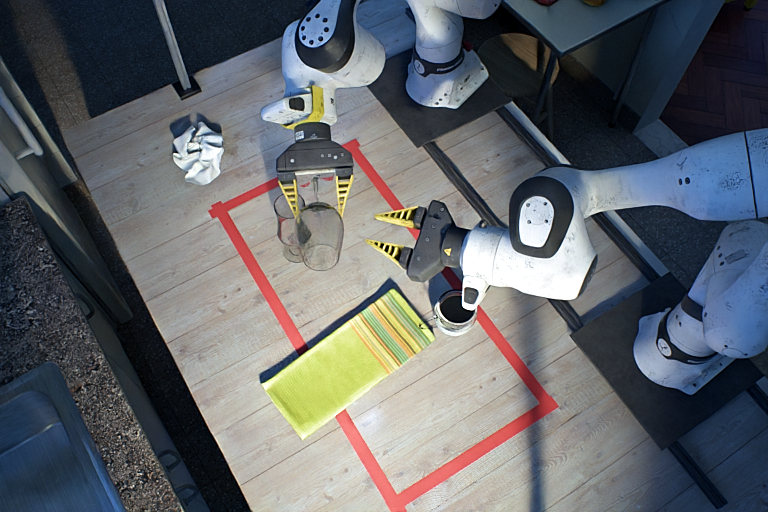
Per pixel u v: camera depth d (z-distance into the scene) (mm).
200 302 1507
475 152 1706
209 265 1551
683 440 1367
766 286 1018
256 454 1350
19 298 1457
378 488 1321
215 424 1378
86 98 2868
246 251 1568
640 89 2630
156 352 2329
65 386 1361
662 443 1338
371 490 1319
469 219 1613
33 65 2960
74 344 1408
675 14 2303
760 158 780
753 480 1329
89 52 2996
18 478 1441
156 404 2243
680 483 1327
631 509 1303
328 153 1138
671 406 1374
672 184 878
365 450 1356
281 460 1345
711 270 1148
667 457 1351
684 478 1331
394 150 1708
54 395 1353
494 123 1751
